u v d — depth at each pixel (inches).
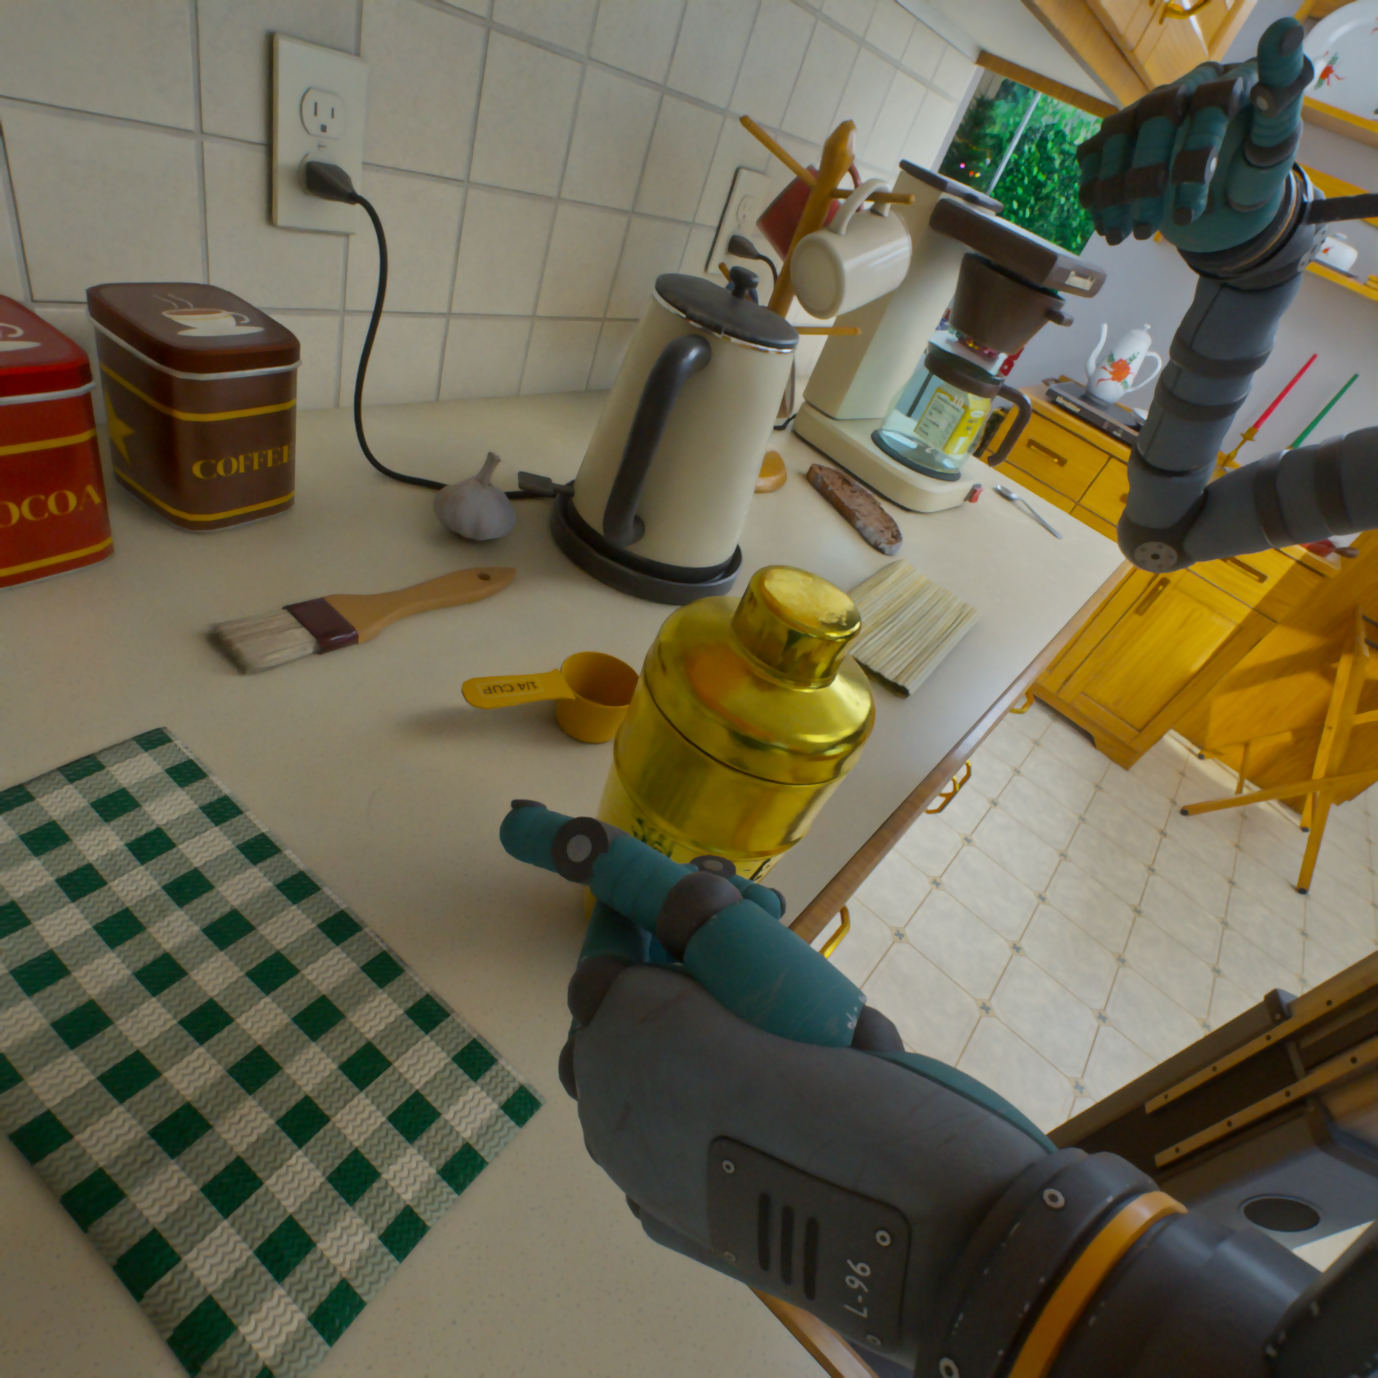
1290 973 84.57
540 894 16.54
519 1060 13.90
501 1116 13.02
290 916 14.25
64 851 13.65
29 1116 10.88
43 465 16.55
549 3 25.10
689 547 25.69
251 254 23.11
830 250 29.11
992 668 31.52
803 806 12.16
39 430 16.11
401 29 22.41
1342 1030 23.67
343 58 21.54
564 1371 11.01
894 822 22.32
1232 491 25.52
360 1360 10.36
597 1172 13.02
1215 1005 76.60
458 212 27.21
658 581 25.76
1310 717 107.94
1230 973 81.01
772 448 39.06
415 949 14.72
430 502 26.04
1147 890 86.55
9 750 14.77
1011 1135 5.54
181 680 17.32
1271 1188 24.25
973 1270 4.93
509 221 28.96
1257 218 16.99
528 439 31.99
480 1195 12.20
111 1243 10.24
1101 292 100.89
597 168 30.43
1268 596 87.92
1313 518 23.91
